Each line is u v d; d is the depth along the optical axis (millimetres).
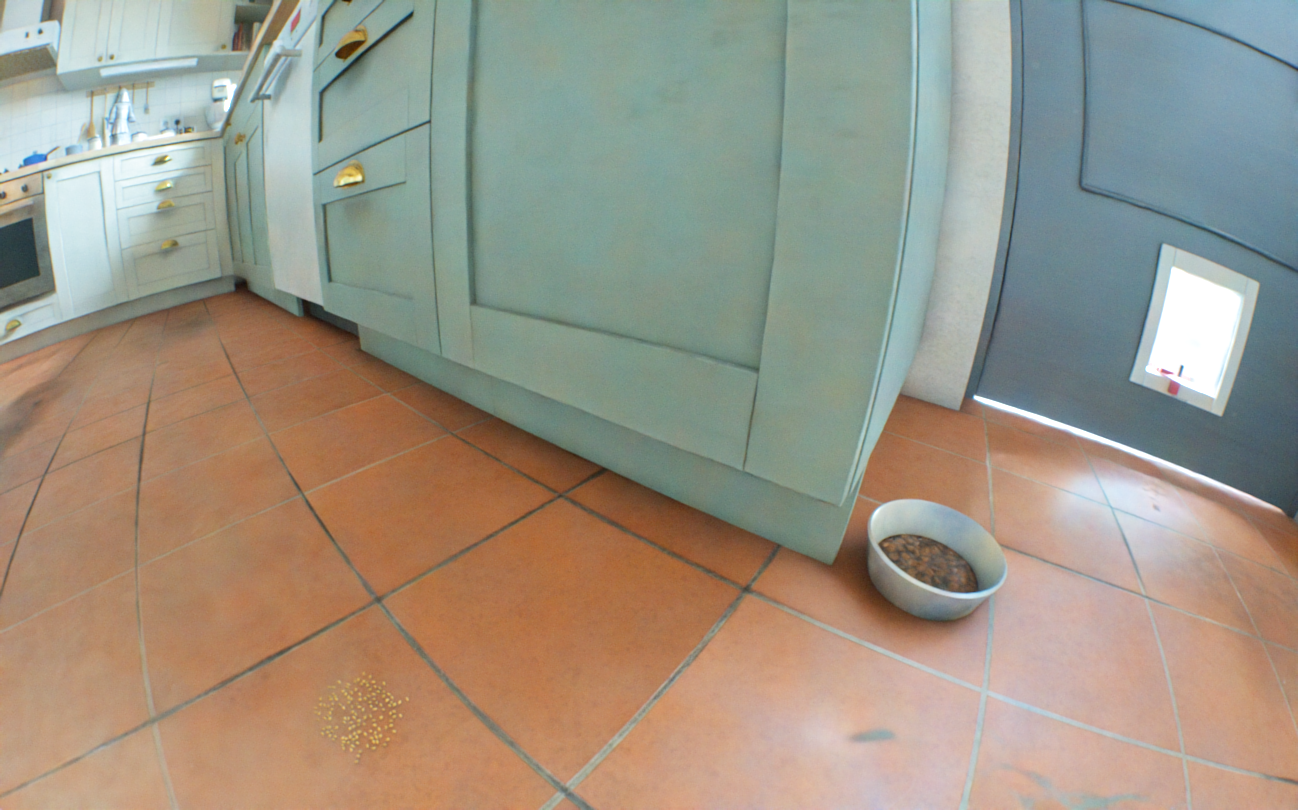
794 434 272
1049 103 473
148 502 352
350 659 250
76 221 1085
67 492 327
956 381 676
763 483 378
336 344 920
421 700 232
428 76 383
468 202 405
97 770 107
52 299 1079
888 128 181
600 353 353
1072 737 172
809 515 359
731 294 278
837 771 196
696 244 282
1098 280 523
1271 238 248
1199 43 219
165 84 1436
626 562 364
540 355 398
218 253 1801
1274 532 269
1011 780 162
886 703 233
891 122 179
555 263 364
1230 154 263
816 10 175
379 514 397
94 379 712
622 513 425
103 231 1227
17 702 102
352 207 596
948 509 361
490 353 446
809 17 179
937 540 366
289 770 168
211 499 380
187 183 1520
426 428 565
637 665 272
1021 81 489
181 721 167
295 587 298
